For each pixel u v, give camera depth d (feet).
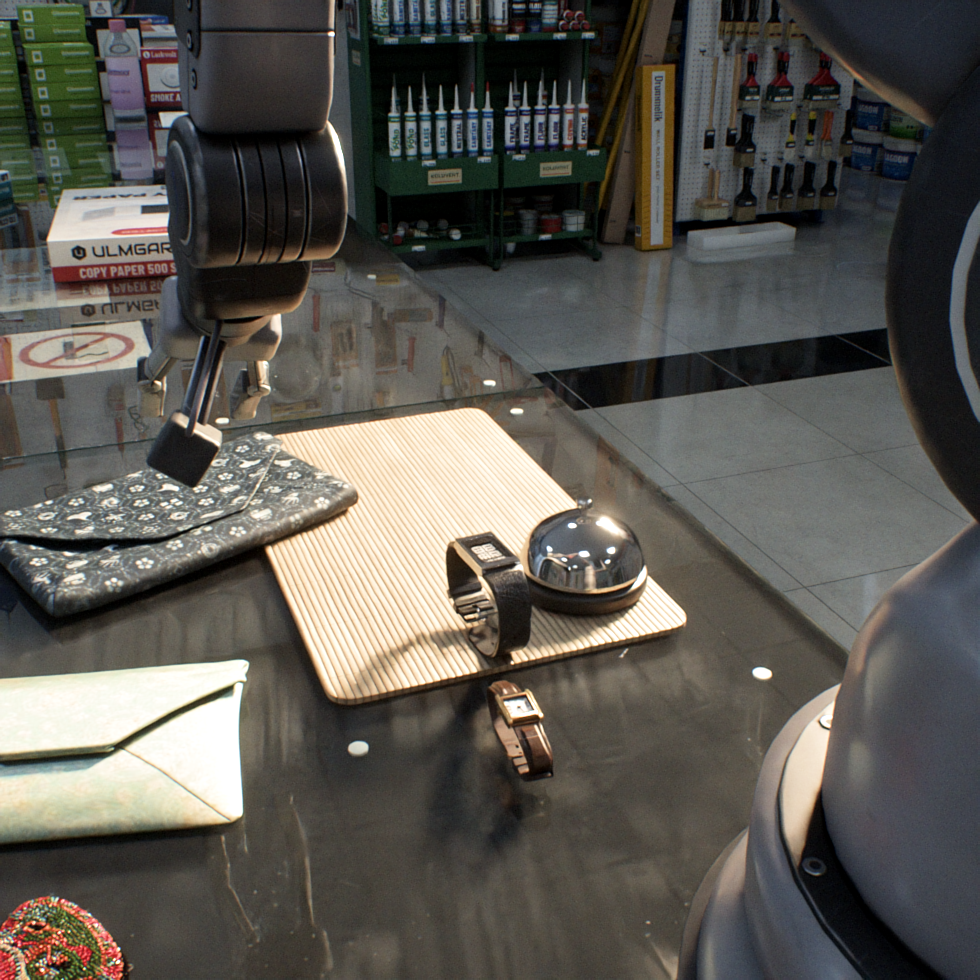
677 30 18.479
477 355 3.870
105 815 1.783
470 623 2.301
